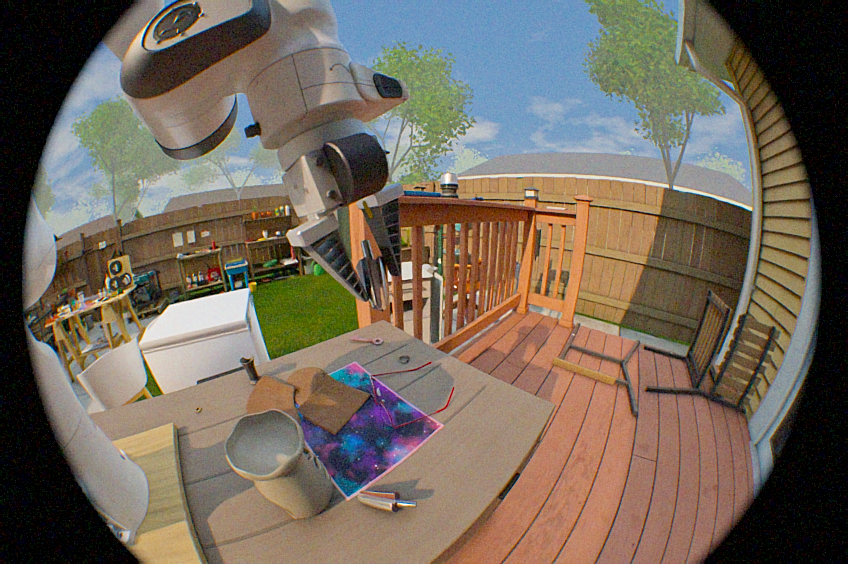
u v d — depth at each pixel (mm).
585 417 813
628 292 2168
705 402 544
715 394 539
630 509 316
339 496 196
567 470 584
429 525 167
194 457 175
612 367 1106
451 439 294
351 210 728
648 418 668
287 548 110
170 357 658
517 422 313
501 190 3167
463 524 166
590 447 650
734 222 922
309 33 88
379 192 184
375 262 220
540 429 291
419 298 1072
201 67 55
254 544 98
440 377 435
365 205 198
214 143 149
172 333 683
